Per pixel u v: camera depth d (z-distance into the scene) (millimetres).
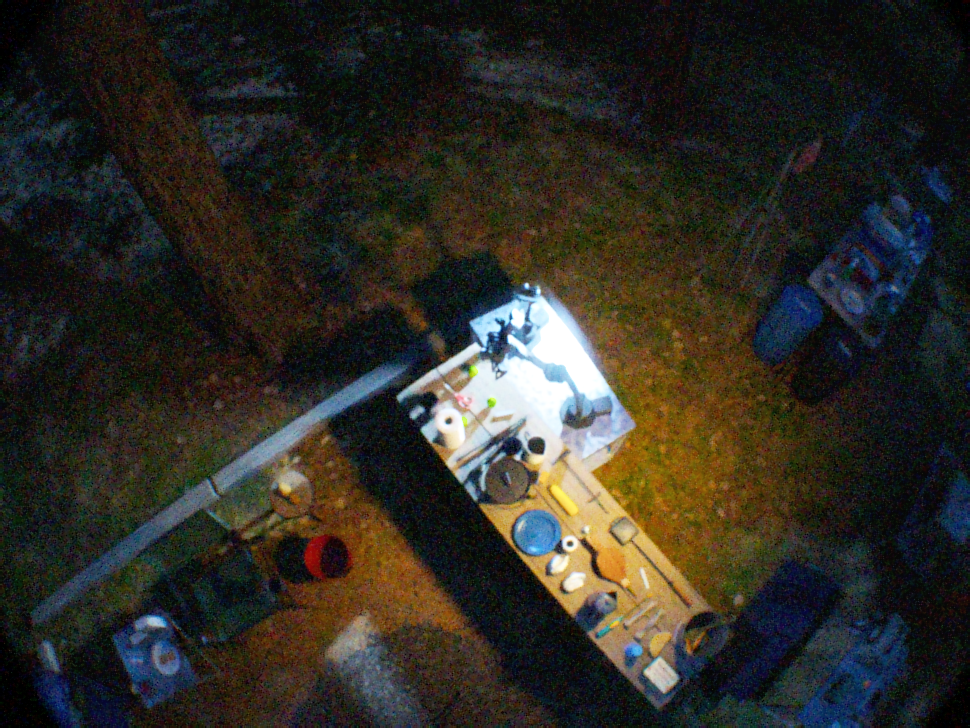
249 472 3209
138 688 2074
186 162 2172
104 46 1371
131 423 3417
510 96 5385
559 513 2444
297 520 3135
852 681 1917
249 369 3659
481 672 2693
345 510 3186
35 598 2560
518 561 3050
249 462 3230
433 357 3738
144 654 2207
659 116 5134
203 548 2467
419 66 5523
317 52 5886
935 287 4283
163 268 4201
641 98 5051
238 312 3212
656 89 4837
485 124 5146
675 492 3264
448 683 2655
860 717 1834
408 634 2802
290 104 4961
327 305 3970
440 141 4989
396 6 6995
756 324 3625
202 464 3292
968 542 2115
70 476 3142
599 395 2875
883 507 3120
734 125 5393
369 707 2548
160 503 3117
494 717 2546
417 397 2741
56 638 2432
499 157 4857
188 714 2360
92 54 1355
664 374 3700
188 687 2267
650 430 3485
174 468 3259
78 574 2665
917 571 2550
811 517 3129
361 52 5648
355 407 3534
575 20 6111
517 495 2371
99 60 1404
